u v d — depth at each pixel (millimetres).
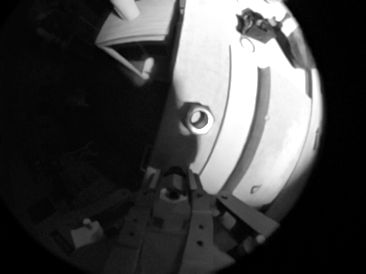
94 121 1585
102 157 1631
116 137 1442
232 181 66
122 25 309
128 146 1371
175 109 100
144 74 1054
